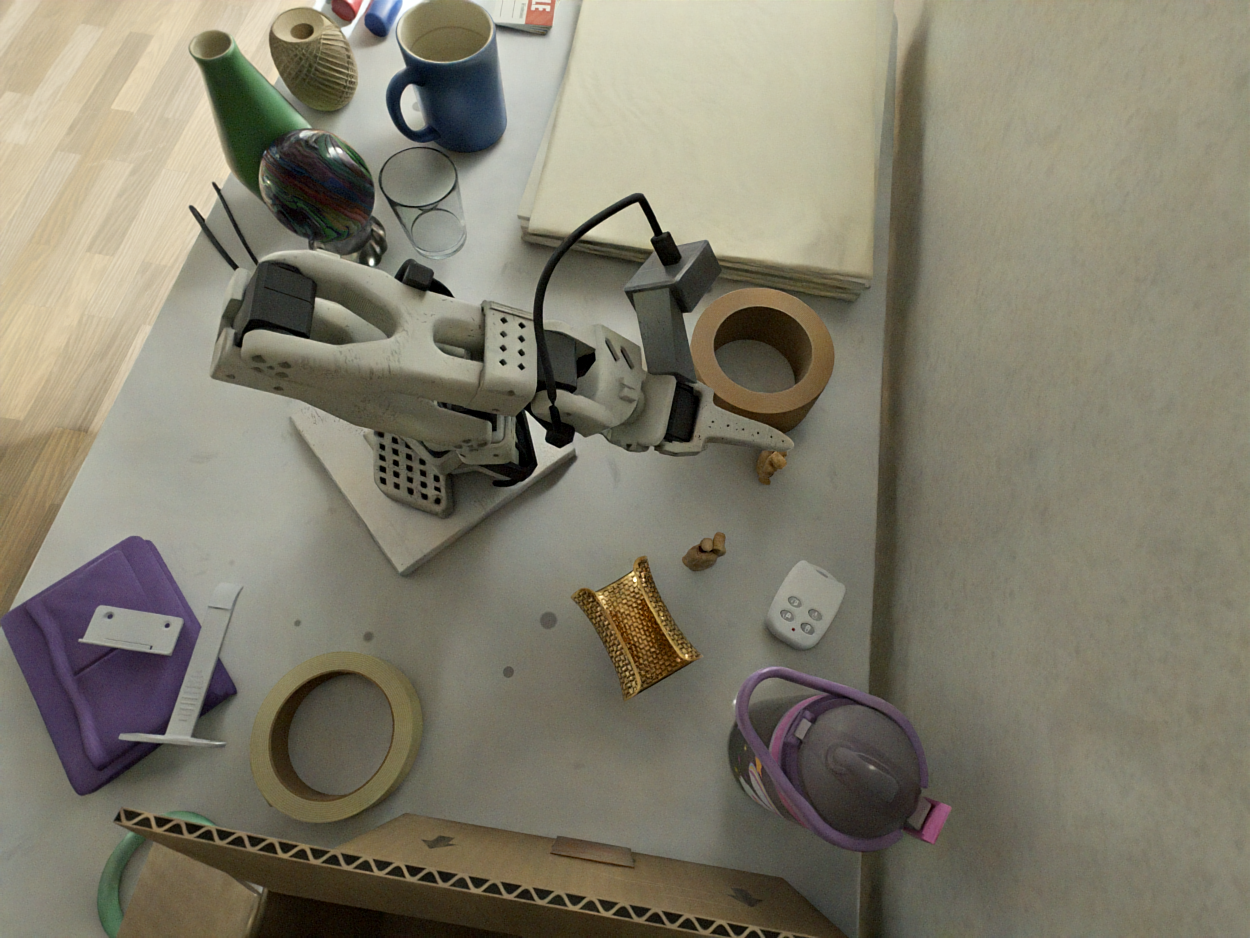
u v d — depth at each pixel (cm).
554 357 35.4
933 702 41.2
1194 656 23.2
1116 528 28.1
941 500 45.0
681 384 40.6
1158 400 27.0
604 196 56.7
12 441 128.3
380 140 62.7
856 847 29.5
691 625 47.9
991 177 46.1
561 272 58.2
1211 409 24.4
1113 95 33.7
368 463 50.1
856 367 55.9
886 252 60.3
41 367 134.0
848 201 57.5
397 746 42.1
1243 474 22.6
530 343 34.5
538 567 49.0
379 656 46.4
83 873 41.2
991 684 35.3
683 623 48.0
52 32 166.2
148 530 48.9
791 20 65.2
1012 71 45.8
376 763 44.0
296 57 57.8
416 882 15.4
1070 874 27.2
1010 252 41.5
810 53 63.7
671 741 45.2
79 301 139.6
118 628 42.7
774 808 35.5
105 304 139.6
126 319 138.6
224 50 48.9
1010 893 30.8
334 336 33.8
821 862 42.9
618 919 15.3
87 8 169.6
